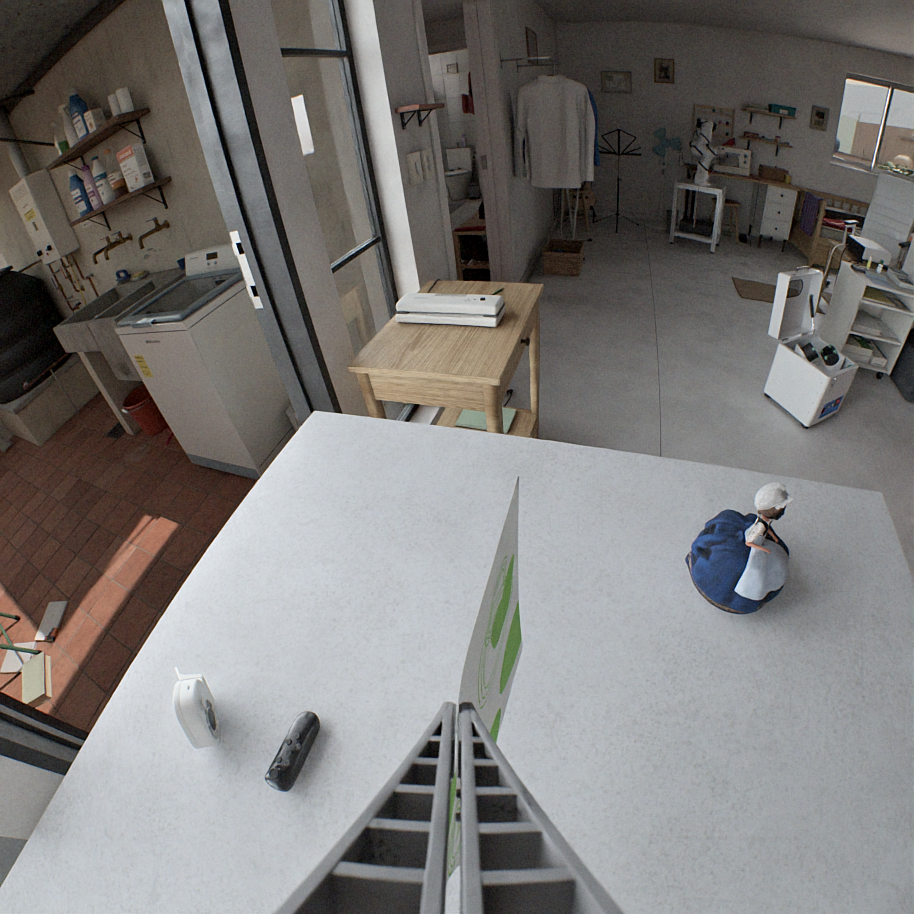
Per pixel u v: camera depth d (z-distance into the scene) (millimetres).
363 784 453
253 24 589
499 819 82
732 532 545
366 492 822
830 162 3196
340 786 451
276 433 1944
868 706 402
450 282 1566
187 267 1785
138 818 396
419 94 1280
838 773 356
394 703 533
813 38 2415
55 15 864
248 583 693
